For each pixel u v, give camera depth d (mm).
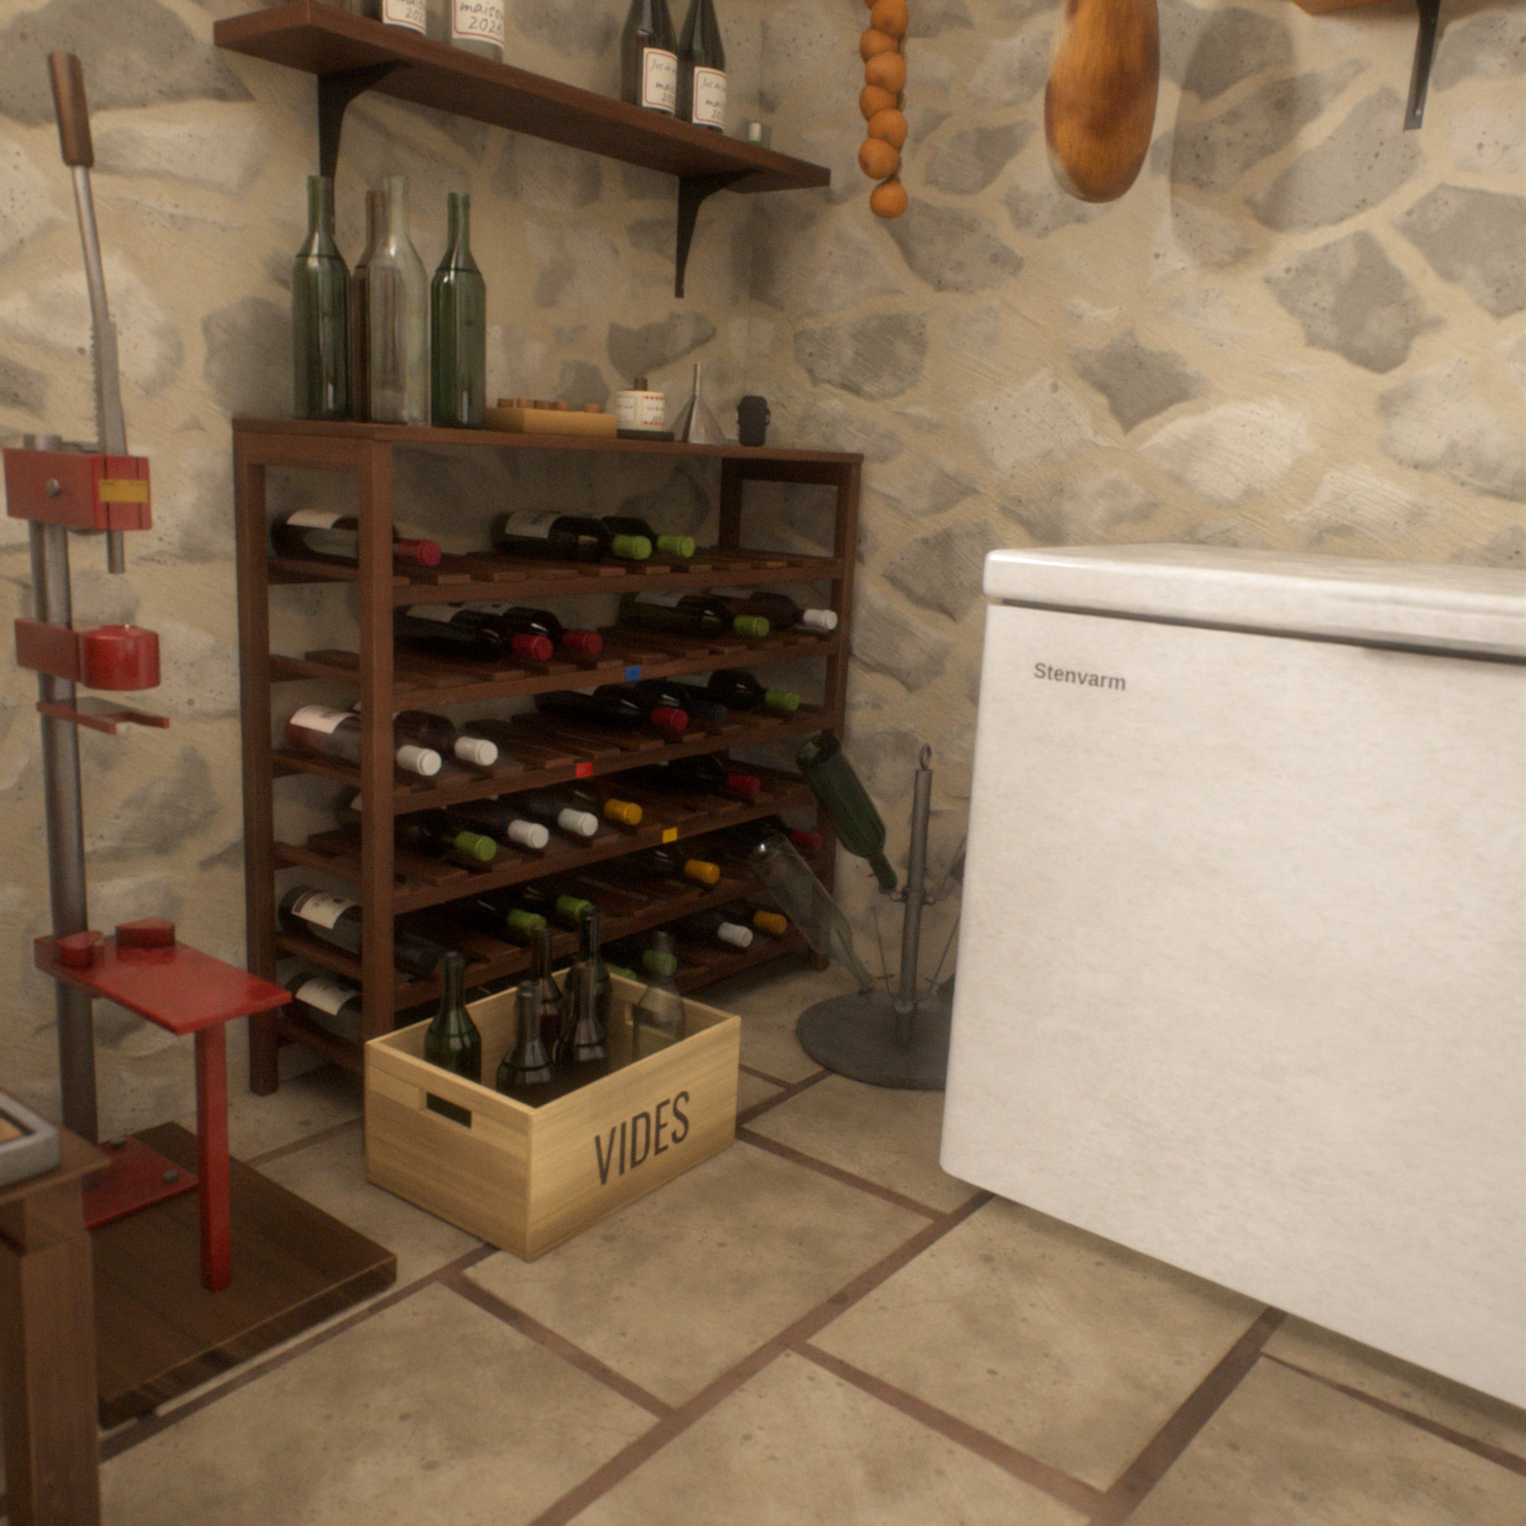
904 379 2459
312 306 1941
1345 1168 1529
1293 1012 1540
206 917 1976
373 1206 1795
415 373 2090
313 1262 1601
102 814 1833
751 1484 1348
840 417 2552
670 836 2266
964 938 1791
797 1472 1367
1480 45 1862
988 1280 1702
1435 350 1940
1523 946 1391
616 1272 1673
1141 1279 1721
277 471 1942
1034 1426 1447
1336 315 2012
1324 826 1492
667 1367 1506
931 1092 2197
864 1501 1334
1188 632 1554
